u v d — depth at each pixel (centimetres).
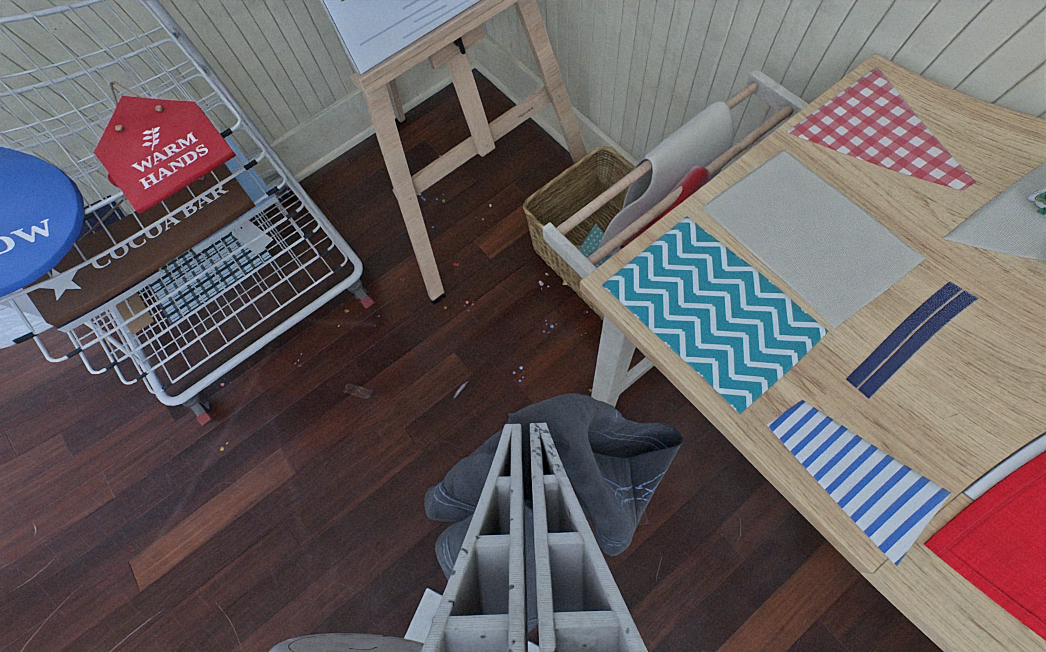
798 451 57.8
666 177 86.6
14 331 159.6
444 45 99.4
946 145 71.0
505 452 11.8
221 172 110.6
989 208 67.0
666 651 115.6
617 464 28.8
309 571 127.7
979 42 72.2
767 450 58.1
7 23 114.3
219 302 158.4
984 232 65.8
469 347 146.3
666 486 128.4
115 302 111.8
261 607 125.6
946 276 64.1
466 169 169.8
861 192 69.4
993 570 52.7
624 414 135.8
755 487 126.8
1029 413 57.9
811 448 57.8
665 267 67.5
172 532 133.9
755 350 62.4
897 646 113.9
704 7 97.6
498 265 155.5
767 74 95.7
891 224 67.3
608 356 90.5
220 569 129.6
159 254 103.9
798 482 56.7
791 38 88.0
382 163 173.5
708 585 119.8
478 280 154.1
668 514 126.0
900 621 115.3
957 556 53.1
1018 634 51.4
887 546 53.8
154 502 137.2
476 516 10.0
